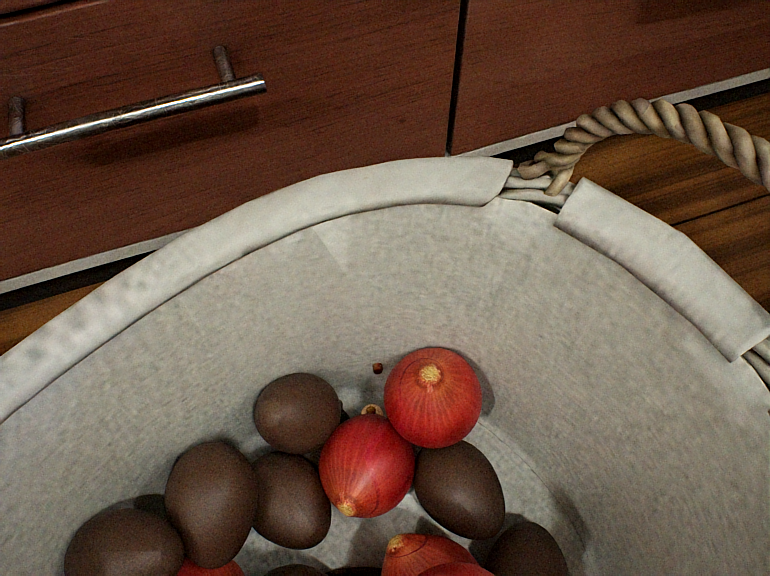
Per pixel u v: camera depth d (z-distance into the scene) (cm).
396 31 41.1
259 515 40.2
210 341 36.3
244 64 39.2
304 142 46.7
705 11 49.7
